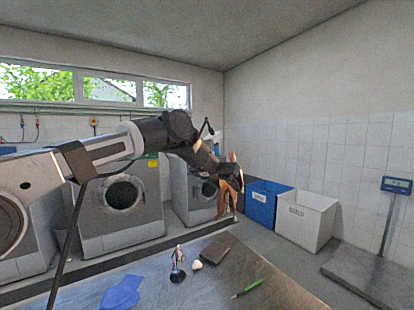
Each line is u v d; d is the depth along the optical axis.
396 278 1.213
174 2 1.567
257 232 2.137
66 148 0.147
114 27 1.909
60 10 1.555
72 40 2.065
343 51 1.683
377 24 1.409
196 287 0.491
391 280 1.200
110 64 2.374
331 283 1.303
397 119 1.379
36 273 1.333
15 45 1.752
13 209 0.104
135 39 2.204
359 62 1.574
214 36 2.199
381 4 1.362
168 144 0.284
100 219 1.607
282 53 2.332
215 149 2.383
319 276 1.385
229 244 0.707
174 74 2.972
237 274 0.542
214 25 1.956
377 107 1.496
